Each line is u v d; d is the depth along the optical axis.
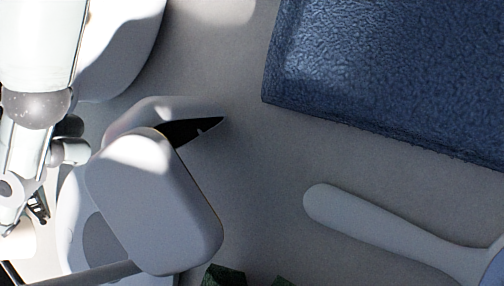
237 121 0.288
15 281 2.081
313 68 0.233
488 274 0.184
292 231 0.261
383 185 0.230
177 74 0.323
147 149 0.195
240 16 0.291
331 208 0.236
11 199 0.113
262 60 0.279
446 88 0.192
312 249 0.253
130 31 0.293
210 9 0.307
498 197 0.193
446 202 0.209
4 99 0.097
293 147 0.263
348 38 0.222
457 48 0.189
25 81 0.092
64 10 0.088
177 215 0.201
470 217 0.201
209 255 0.204
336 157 0.247
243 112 0.286
